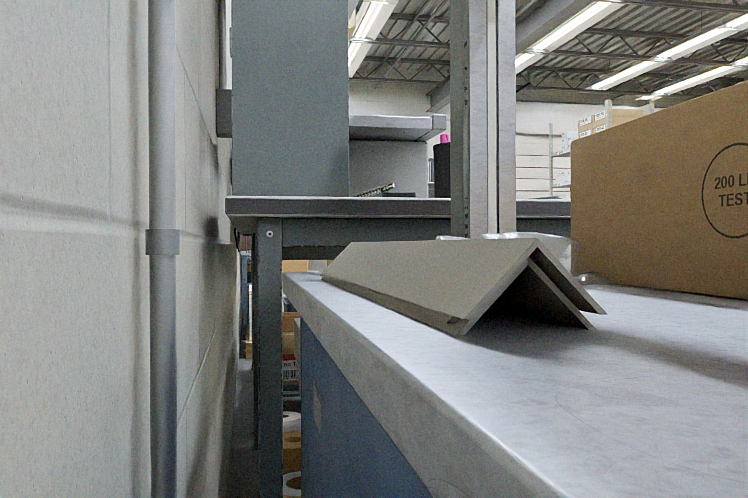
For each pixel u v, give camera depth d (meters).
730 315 0.343
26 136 0.210
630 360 0.213
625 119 4.669
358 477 0.420
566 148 5.385
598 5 5.563
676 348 0.237
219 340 1.549
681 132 0.502
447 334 0.277
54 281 0.239
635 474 0.108
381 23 5.986
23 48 0.207
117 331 0.352
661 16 6.723
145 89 0.453
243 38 0.964
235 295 3.375
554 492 0.102
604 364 0.206
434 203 1.012
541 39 6.577
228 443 2.154
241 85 0.963
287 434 1.621
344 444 0.482
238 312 4.277
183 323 0.705
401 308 0.372
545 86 9.112
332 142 0.993
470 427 0.139
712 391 0.168
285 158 0.977
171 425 0.420
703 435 0.130
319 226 1.024
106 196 0.327
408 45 6.580
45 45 0.230
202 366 0.986
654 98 9.142
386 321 0.324
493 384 0.178
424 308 0.328
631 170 0.572
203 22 1.050
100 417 0.311
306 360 0.800
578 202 0.670
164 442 0.417
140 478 0.424
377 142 1.264
